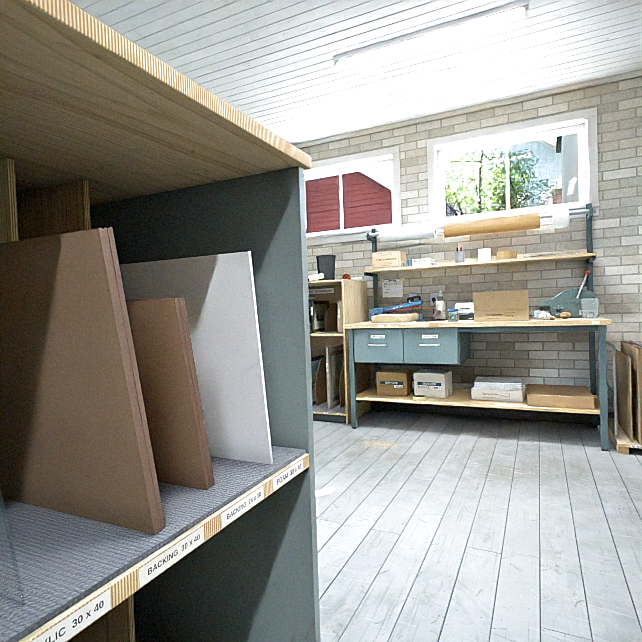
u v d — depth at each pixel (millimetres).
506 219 3687
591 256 3402
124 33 2789
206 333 651
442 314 3903
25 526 475
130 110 485
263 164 677
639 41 3079
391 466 2882
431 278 4204
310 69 3275
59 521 484
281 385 716
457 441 3359
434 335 3479
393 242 4347
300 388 702
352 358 3795
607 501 2283
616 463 2805
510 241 3903
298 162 674
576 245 3693
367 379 4421
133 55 397
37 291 448
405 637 1395
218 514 501
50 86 429
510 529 2034
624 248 3553
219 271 624
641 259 3509
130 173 699
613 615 1463
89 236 403
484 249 3707
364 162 4517
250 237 732
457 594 1593
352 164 4567
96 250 402
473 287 4047
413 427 3786
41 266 438
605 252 3608
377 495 2446
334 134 4508
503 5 2644
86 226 720
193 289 649
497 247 3950
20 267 451
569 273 3721
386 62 3216
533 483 2538
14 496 540
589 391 3330
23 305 461
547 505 2260
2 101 456
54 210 749
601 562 1758
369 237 4243
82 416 456
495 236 3954
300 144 4707
